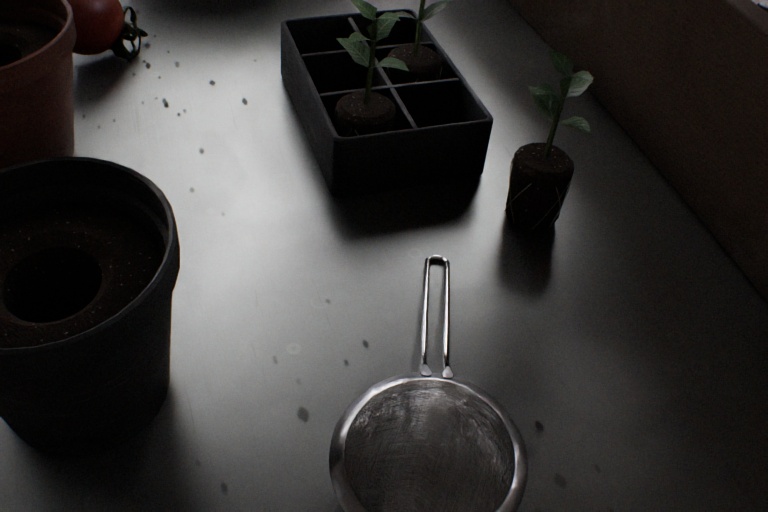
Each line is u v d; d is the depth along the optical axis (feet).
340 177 1.561
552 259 1.540
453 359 1.342
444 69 1.771
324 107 1.573
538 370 1.341
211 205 1.558
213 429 1.197
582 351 1.380
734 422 1.294
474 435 1.019
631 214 1.663
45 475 1.103
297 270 1.454
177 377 1.258
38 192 1.142
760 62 1.401
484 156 1.657
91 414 1.038
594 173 1.752
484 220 1.602
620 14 1.798
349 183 1.580
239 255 1.467
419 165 1.610
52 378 0.934
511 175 1.555
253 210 1.559
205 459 1.158
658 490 1.189
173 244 1.021
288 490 1.136
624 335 1.416
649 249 1.589
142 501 1.095
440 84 1.688
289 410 1.237
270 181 1.626
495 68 2.033
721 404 1.320
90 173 1.145
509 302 1.448
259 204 1.573
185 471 1.139
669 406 1.309
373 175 1.586
